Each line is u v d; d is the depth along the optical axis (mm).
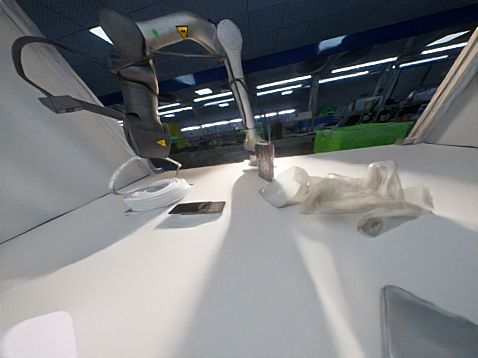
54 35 1738
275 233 200
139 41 235
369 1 2009
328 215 218
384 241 162
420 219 184
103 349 111
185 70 3182
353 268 139
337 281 131
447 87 396
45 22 1556
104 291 156
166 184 396
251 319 114
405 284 121
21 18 344
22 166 331
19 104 344
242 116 414
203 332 111
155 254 196
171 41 270
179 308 129
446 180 260
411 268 132
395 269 133
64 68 409
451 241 150
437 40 3754
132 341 113
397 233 169
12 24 344
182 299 136
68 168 416
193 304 131
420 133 481
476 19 1207
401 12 2367
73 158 429
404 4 2186
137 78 261
